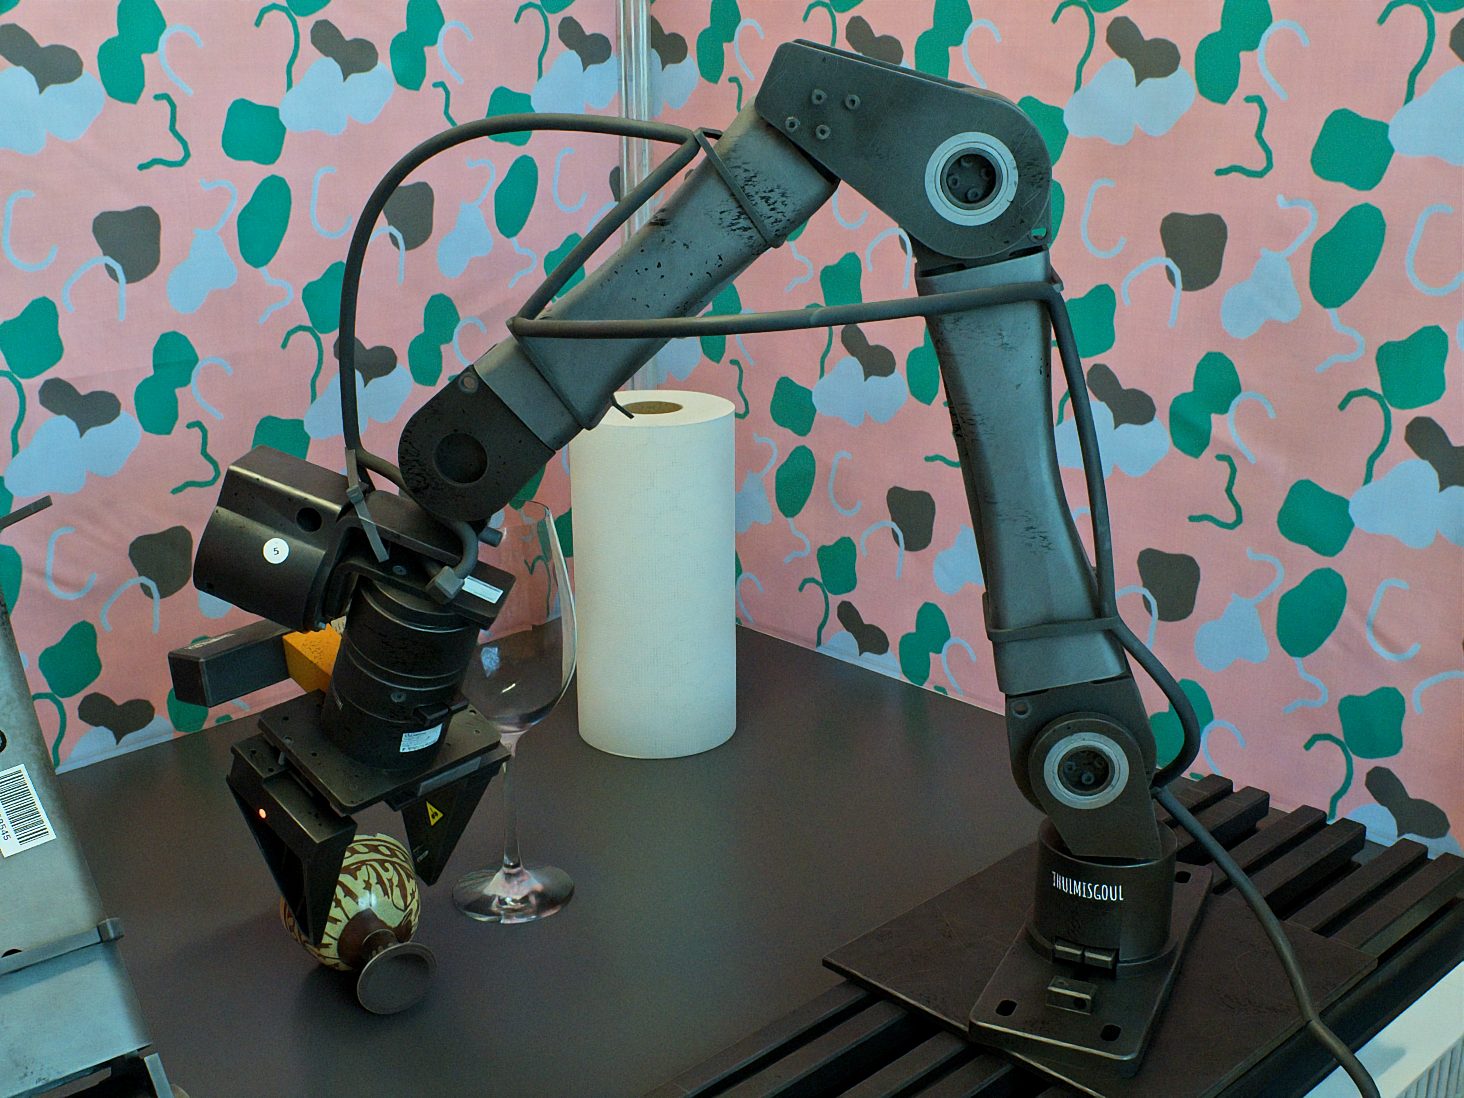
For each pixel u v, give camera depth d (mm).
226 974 916
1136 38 1054
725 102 1313
